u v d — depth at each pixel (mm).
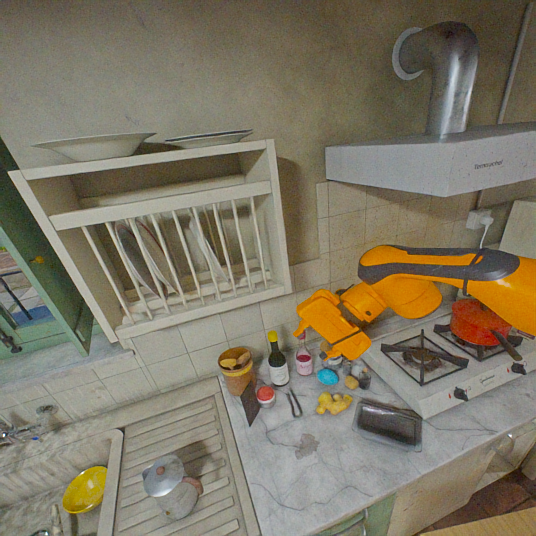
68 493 891
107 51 600
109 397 1006
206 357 1072
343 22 722
